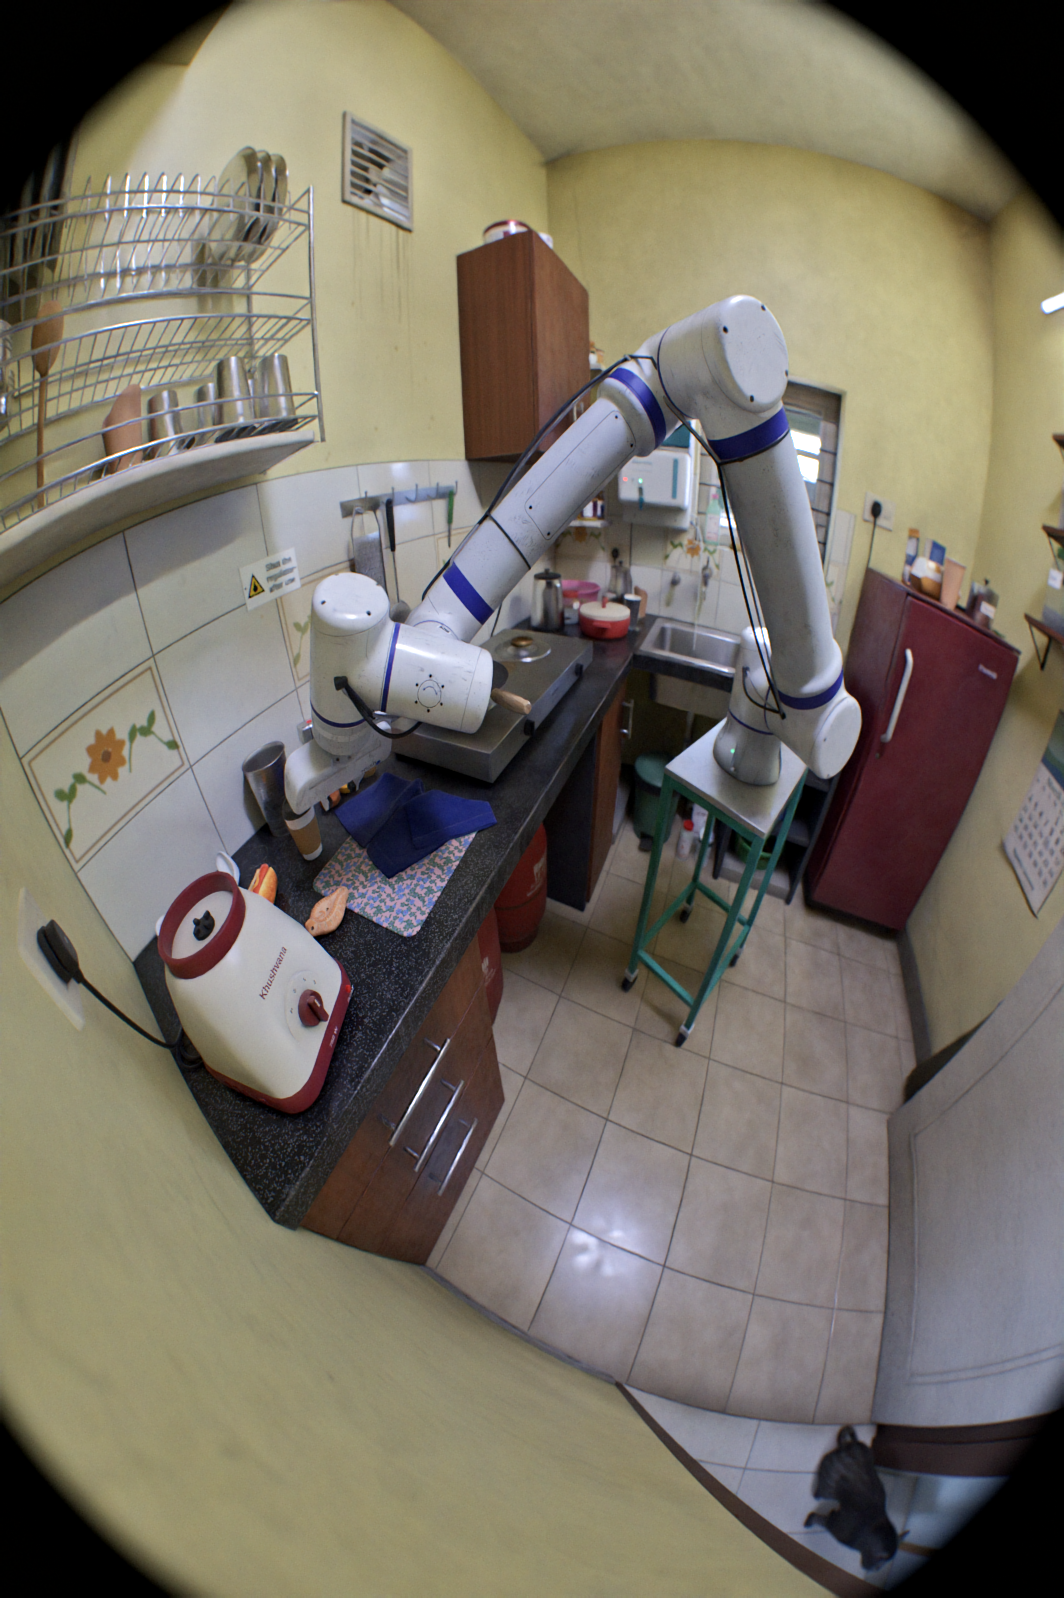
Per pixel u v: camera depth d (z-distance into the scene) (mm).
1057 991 322
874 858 1258
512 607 1685
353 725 499
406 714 496
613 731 1442
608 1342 661
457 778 904
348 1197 456
